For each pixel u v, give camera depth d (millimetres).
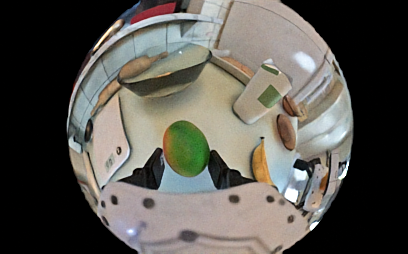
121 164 101
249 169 158
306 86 198
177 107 182
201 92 213
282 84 83
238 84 265
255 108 149
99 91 95
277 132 219
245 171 155
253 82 122
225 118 195
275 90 98
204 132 172
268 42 207
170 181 122
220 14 166
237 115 201
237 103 181
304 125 832
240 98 167
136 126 143
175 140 74
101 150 74
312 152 764
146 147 134
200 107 193
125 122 138
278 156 185
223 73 276
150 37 144
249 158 168
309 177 66
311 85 163
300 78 206
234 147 171
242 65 344
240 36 279
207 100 206
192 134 81
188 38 281
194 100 198
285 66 240
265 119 226
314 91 526
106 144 87
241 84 270
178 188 119
